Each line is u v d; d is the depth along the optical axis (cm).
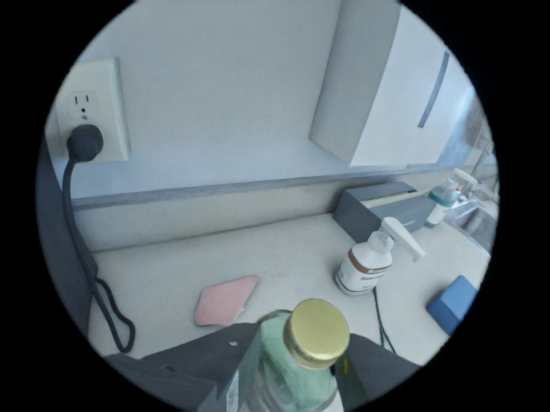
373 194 45.0
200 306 26.5
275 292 31.1
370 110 25.1
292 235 42.3
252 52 26.0
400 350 25.2
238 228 41.1
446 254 43.9
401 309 31.0
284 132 35.2
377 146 29.5
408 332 27.6
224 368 6.5
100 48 18.7
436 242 47.3
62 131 18.6
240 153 34.1
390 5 19.2
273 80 29.3
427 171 62.0
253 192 37.6
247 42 25.0
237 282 30.3
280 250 38.4
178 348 7.5
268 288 31.5
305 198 44.6
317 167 43.3
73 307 18.6
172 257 33.3
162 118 26.3
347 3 24.8
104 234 30.0
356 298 32.0
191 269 32.1
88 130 18.6
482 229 69.8
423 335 27.1
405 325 28.6
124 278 28.5
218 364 6.7
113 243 31.6
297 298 30.8
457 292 29.6
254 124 32.2
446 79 27.5
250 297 29.8
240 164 35.3
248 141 33.4
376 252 28.4
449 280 37.1
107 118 20.3
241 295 28.6
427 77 25.6
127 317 24.0
